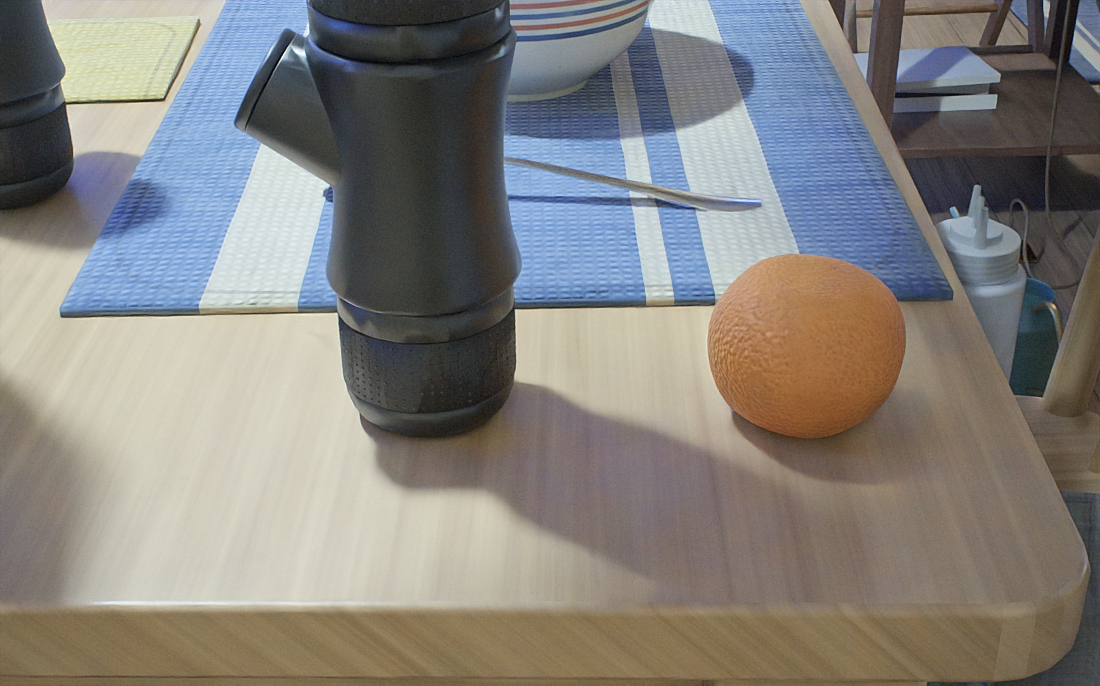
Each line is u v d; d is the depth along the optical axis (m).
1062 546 0.421
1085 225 2.325
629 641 0.406
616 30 0.688
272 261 0.572
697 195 0.615
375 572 0.415
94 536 0.431
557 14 0.662
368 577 0.413
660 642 0.406
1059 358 1.025
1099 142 2.204
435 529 0.432
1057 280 2.171
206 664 0.413
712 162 0.650
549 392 0.495
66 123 0.626
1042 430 1.017
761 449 0.464
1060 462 0.984
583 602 0.403
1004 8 2.926
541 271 0.562
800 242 0.580
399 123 0.412
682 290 0.547
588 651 0.408
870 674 0.409
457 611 0.403
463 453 0.465
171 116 0.704
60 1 0.872
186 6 0.861
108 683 0.483
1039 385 1.874
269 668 0.413
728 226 0.593
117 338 0.530
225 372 0.509
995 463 0.456
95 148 0.681
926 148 2.197
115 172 0.657
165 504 0.444
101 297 0.549
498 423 0.479
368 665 0.412
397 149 0.417
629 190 0.609
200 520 0.437
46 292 0.561
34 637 0.410
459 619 0.403
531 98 0.717
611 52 0.699
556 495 0.445
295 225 0.600
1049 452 0.994
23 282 0.568
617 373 0.505
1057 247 2.262
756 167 0.644
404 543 0.426
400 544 0.426
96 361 0.517
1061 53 2.092
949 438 0.468
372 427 0.478
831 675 0.410
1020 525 0.429
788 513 0.436
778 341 0.442
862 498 0.442
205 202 0.620
